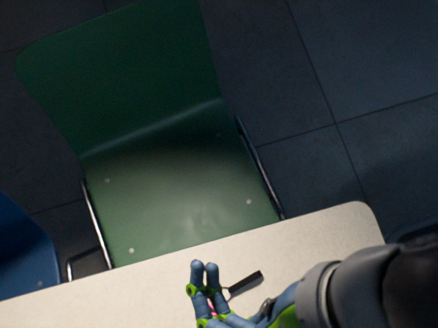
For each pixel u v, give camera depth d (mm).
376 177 1678
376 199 1655
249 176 1246
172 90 1235
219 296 516
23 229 1159
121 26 1026
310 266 879
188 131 1299
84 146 1277
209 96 1295
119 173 1279
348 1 1899
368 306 345
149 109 1259
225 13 1925
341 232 894
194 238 1207
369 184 1672
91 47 1042
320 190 1679
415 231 1353
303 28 1878
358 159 1702
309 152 1724
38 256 1221
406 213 1633
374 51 1824
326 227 898
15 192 1763
